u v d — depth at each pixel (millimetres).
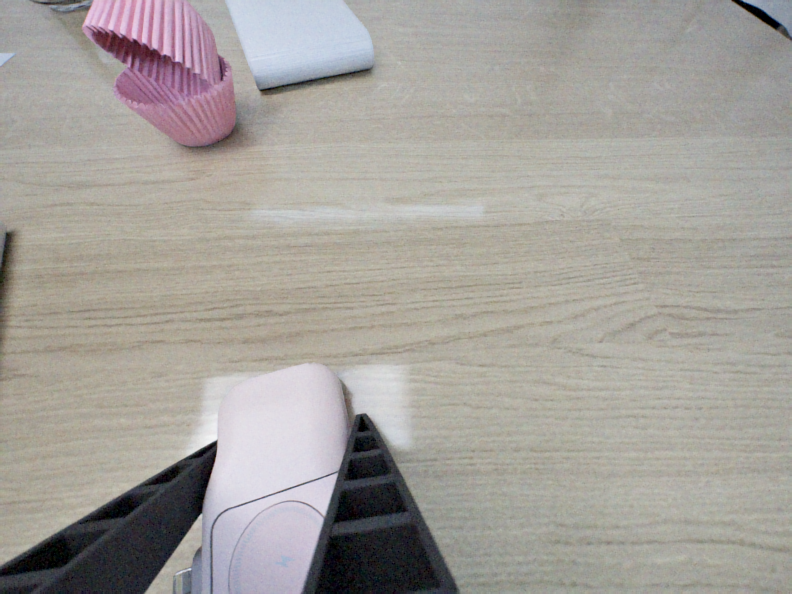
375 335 139
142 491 77
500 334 141
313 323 141
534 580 99
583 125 223
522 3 332
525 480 112
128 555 63
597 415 124
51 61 252
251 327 140
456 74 254
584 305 149
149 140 204
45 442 115
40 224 167
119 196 178
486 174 194
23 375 127
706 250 168
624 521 107
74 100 225
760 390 130
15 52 259
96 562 57
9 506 105
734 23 320
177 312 143
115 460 113
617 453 117
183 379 128
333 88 239
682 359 137
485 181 191
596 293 153
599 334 142
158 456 114
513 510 108
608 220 177
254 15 240
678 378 132
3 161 191
